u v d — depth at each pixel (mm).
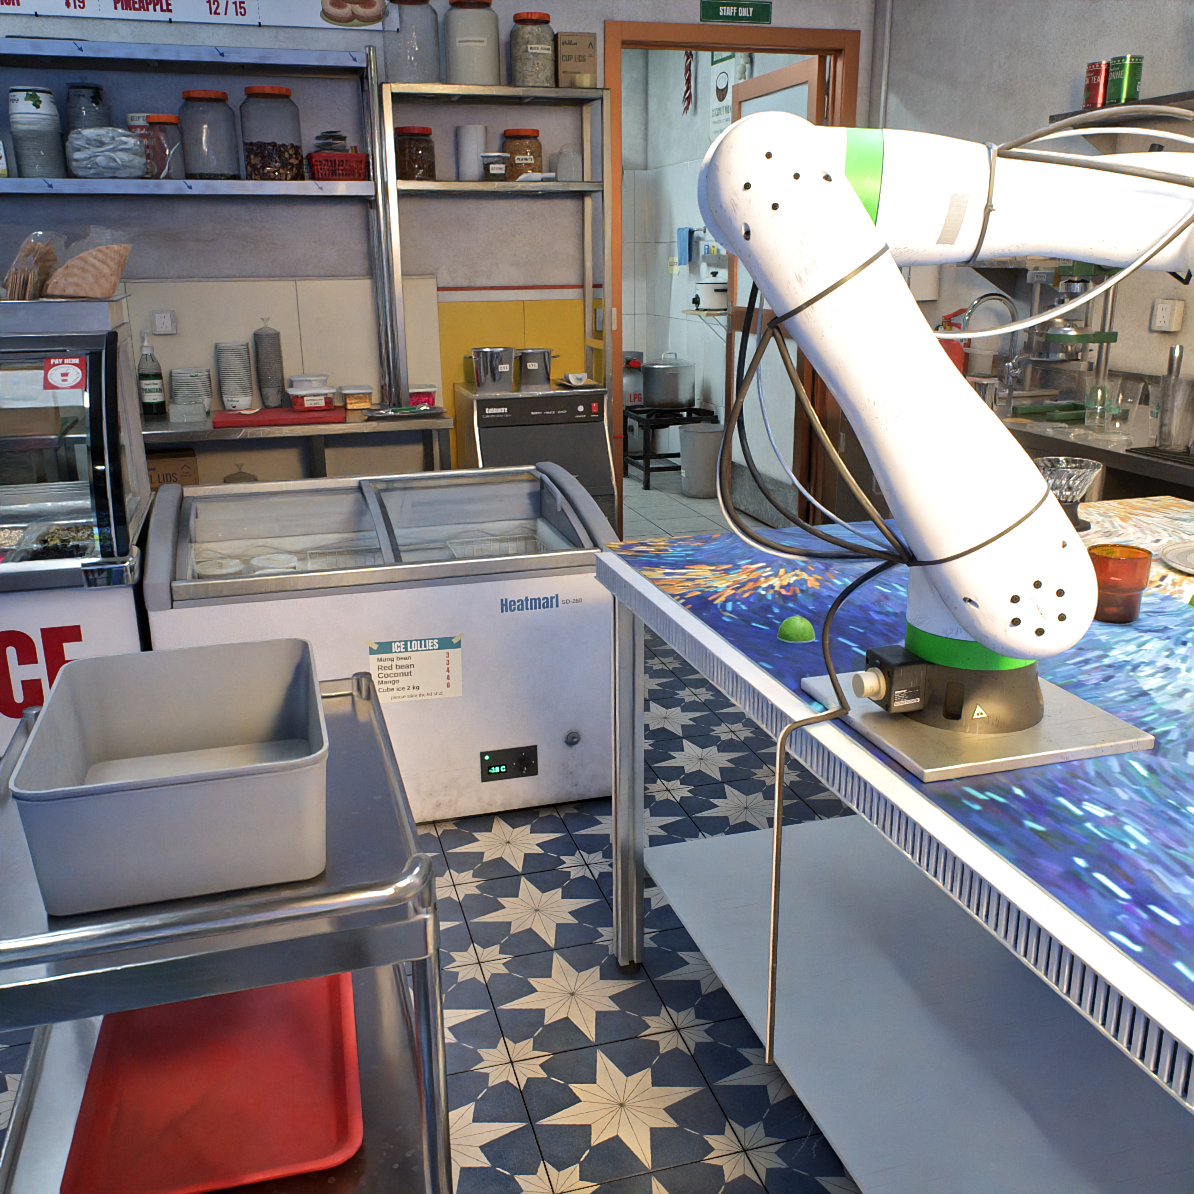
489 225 4539
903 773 1127
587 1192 1711
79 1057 1312
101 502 2480
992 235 1079
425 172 4246
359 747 1358
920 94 4461
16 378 3790
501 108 4434
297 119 4116
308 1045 1322
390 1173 1142
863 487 3873
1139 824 1024
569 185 4270
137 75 4076
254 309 4381
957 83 4229
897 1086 1577
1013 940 921
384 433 4641
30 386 3810
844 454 3980
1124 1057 1631
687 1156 1776
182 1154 1167
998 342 4127
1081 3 3589
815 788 2969
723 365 6556
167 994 926
